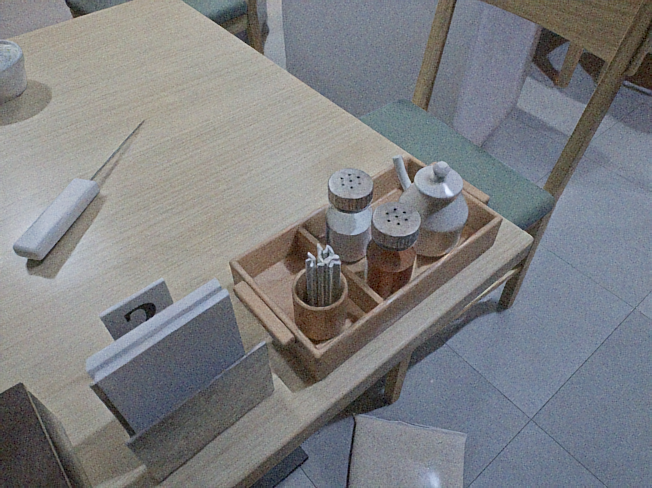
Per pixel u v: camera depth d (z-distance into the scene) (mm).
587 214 1516
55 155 573
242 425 370
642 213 1519
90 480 345
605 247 1431
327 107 635
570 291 1331
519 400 1134
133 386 288
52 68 695
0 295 446
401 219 386
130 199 526
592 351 1215
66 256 476
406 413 1114
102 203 522
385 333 421
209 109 632
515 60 1584
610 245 1436
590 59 2108
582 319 1274
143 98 648
